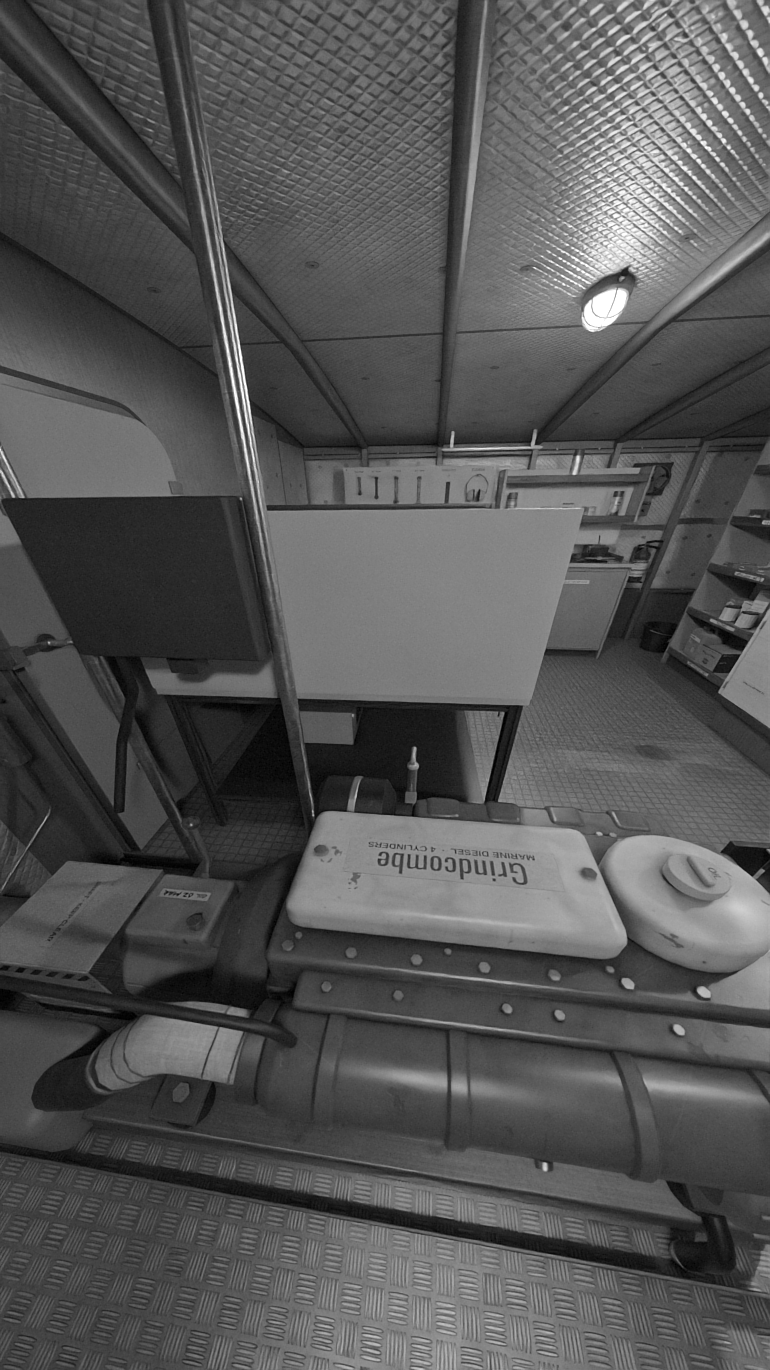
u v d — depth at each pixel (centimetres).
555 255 98.7
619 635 365.0
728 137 67.1
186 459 163.7
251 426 57.4
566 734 218.1
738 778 182.9
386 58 54.4
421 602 94.3
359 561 89.8
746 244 90.9
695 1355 60.3
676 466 284.7
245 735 220.2
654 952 54.0
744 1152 39.8
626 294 111.7
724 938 49.9
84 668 116.7
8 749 92.3
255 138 66.4
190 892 81.9
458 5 48.8
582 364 167.0
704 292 108.0
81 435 110.3
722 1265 58.4
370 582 92.5
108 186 76.2
